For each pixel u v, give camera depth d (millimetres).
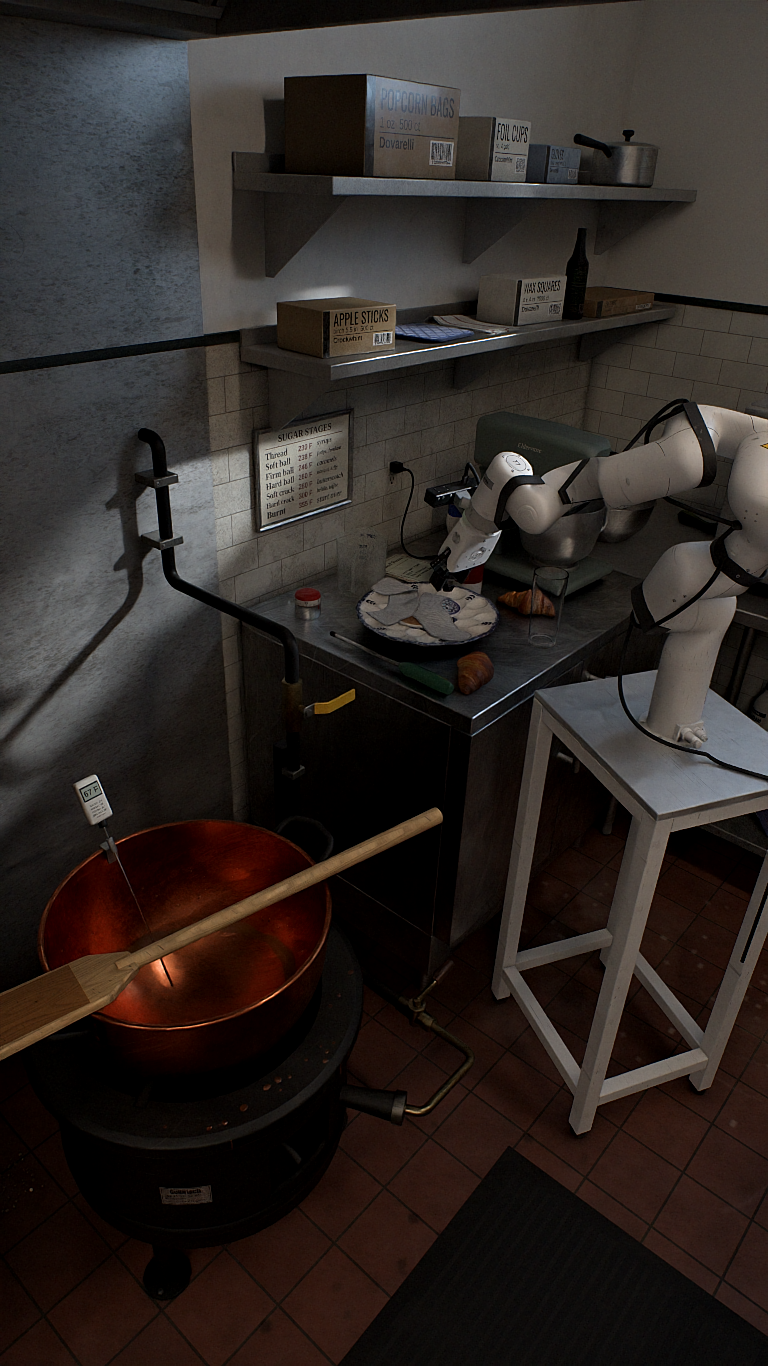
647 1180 1853
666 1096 2027
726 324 2645
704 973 2350
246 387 1896
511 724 1876
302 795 2229
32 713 1778
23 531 1619
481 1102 2000
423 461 2463
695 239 2615
